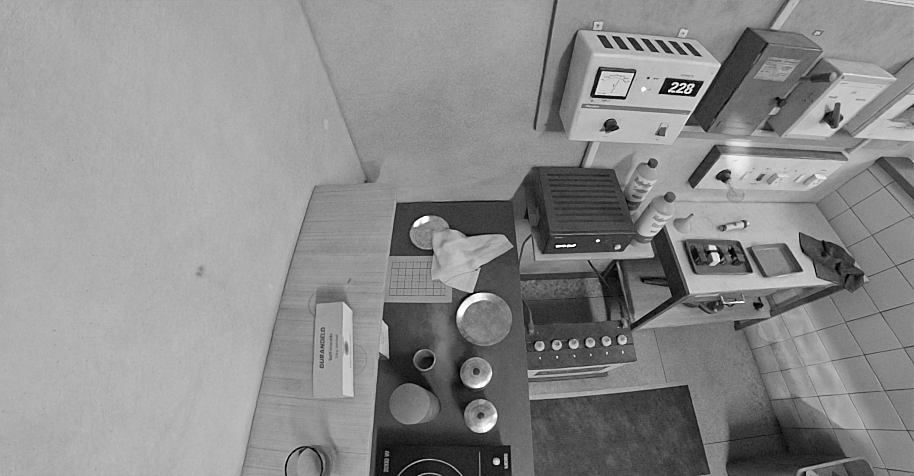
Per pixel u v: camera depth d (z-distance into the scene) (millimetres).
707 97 788
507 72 802
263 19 500
